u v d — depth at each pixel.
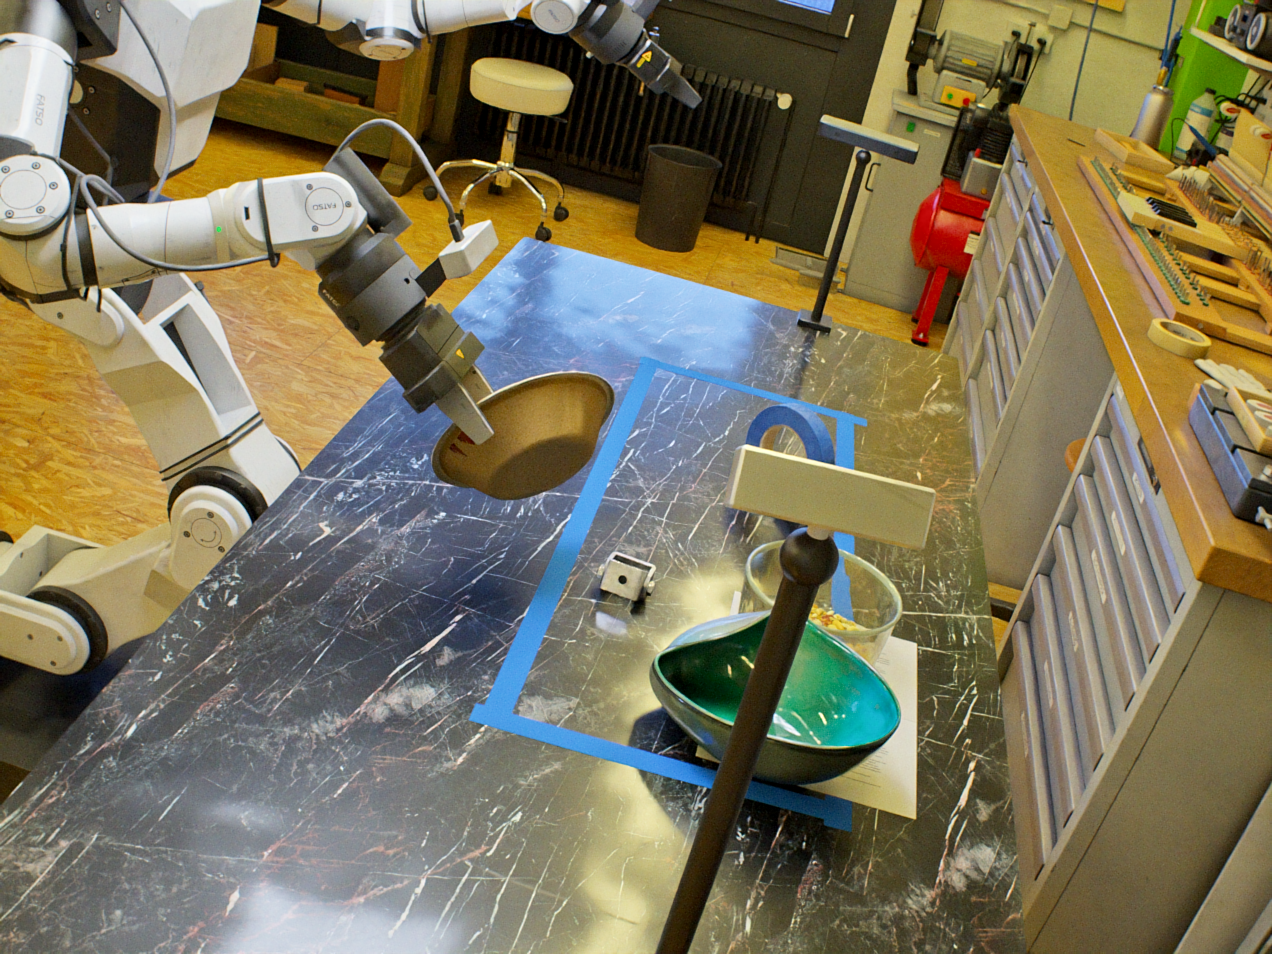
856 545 1.575
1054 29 4.582
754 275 4.721
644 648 1.289
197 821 0.952
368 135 4.630
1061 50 4.610
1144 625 1.563
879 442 1.864
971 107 4.369
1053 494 2.939
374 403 1.620
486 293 2.032
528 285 2.104
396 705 1.128
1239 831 1.546
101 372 1.518
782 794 1.138
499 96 4.293
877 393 2.031
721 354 2.025
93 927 0.841
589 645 1.273
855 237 5.087
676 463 1.660
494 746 1.110
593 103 5.078
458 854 0.989
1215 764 1.510
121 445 2.732
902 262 4.662
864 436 1.871
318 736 1.069
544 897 0.970
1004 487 2.956
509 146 4.515
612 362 1.901
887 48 4.740
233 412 1.644
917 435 1.920
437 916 0.929
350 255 1.150
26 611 1.693
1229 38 3.500
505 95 4.285
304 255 1.156
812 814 1.122
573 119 5.004
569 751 1.127
